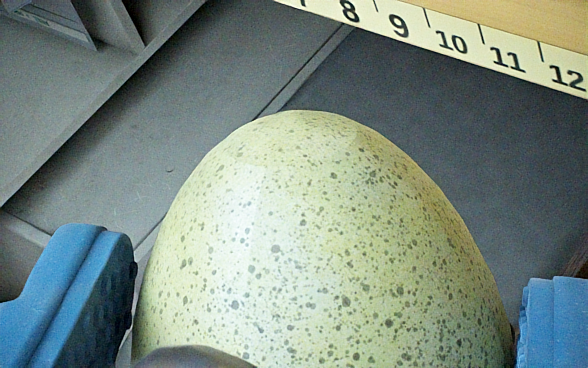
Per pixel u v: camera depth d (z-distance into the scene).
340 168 0.177
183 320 0.179
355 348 0.172
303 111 0.187
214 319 0.175
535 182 1.399
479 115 1.434
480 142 1.419
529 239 1.368
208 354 0.060
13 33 1.879
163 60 1.899
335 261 0.172
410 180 0.183
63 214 1.746
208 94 1.817
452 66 1.462
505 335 0.191
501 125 1.429
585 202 1.390
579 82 0.461
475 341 0.182
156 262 0.187
